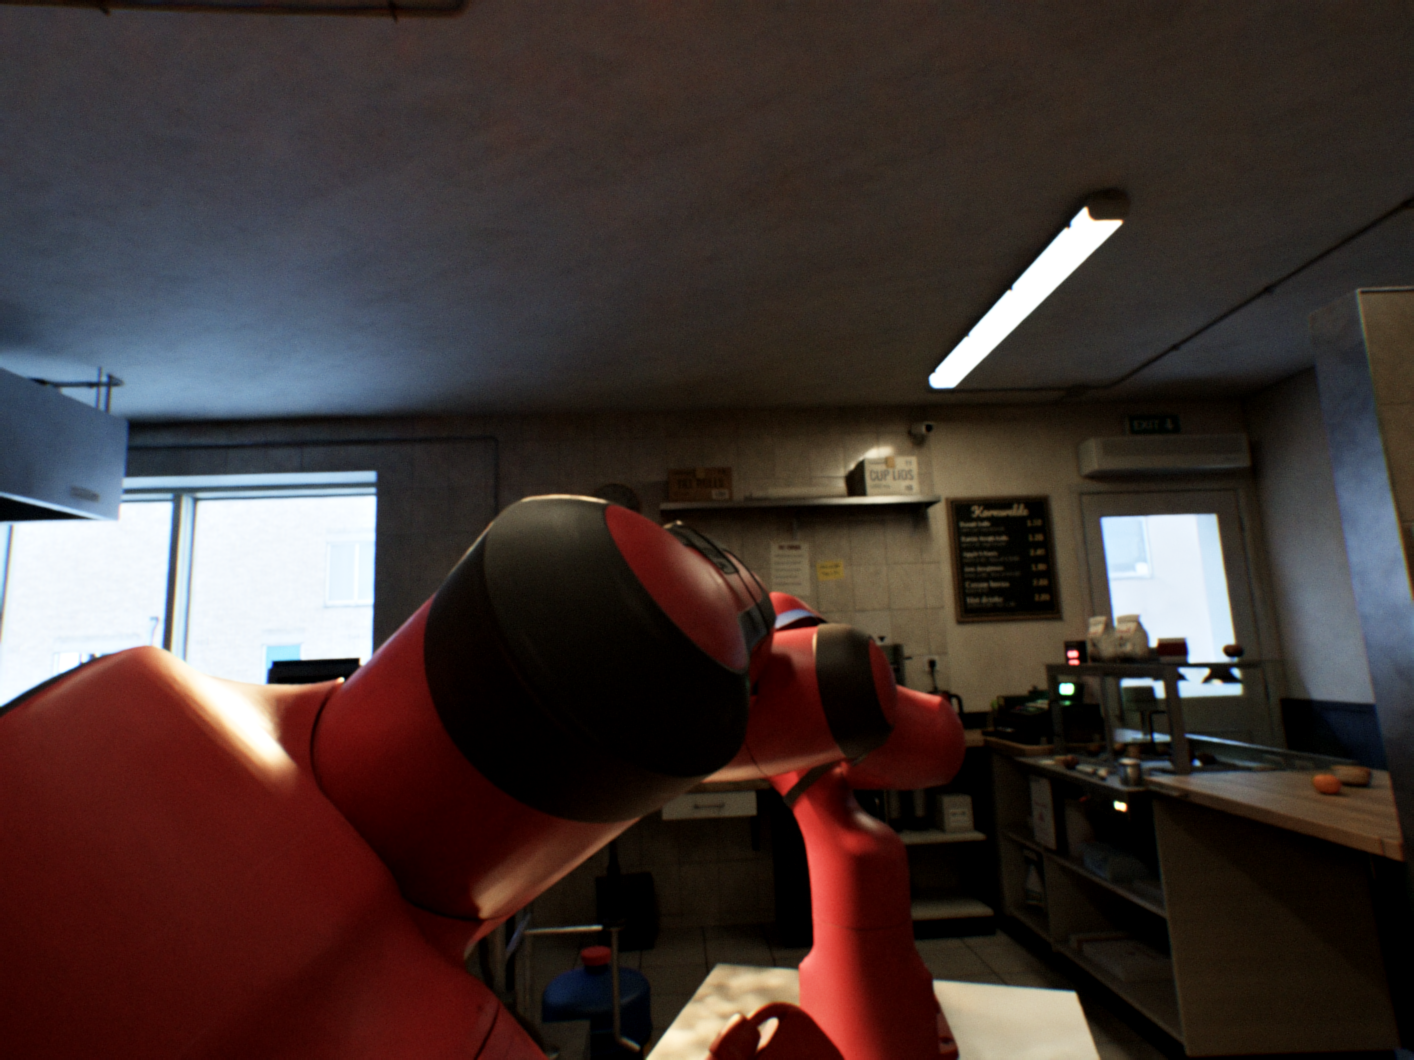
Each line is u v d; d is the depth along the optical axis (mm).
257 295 2887
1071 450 4496
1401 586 1616
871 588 4315
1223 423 4565
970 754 3896
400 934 188
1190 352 3829
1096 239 2552
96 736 166
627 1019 2198
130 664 183
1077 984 3122
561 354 3554
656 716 200
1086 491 4449
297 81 1857
